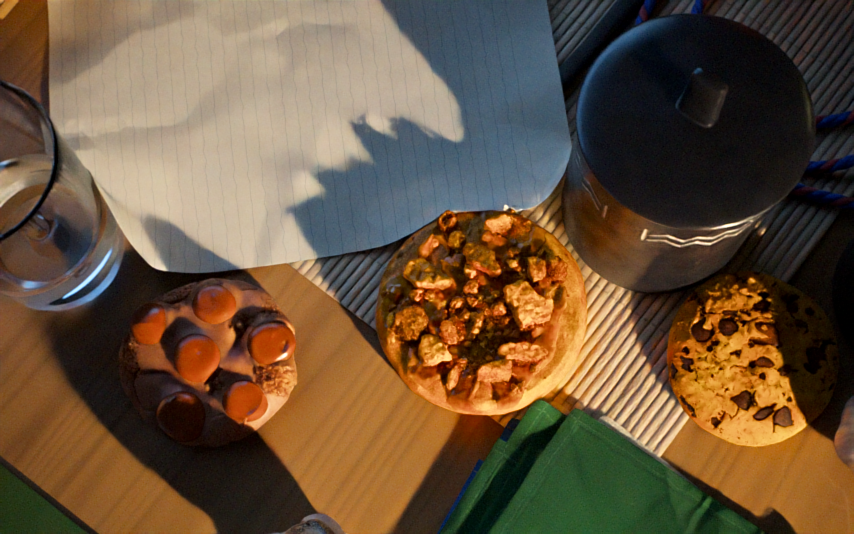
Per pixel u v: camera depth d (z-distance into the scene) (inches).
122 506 18.08
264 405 17.90
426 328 17.82
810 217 18.92
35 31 20.55
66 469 18.28
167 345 18.22
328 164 19.48
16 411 18.58
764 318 17.88
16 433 18.48
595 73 15.74
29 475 18.28
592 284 18.73
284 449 18.24
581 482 17.42
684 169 15.18
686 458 17.97
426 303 17.94
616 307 18.61
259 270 19.11
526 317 17.55
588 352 18.41
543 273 17.86
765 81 15.51
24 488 29.96
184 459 18.26
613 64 15.73
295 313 18.88
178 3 20.47
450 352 17.72
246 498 18.05
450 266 18.09
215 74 20.05
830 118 19.12
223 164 19.55
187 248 19.17
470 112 19.65
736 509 17.72
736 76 15.52
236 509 18.00
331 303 18.90
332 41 20.14
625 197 15.23
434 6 20.27
